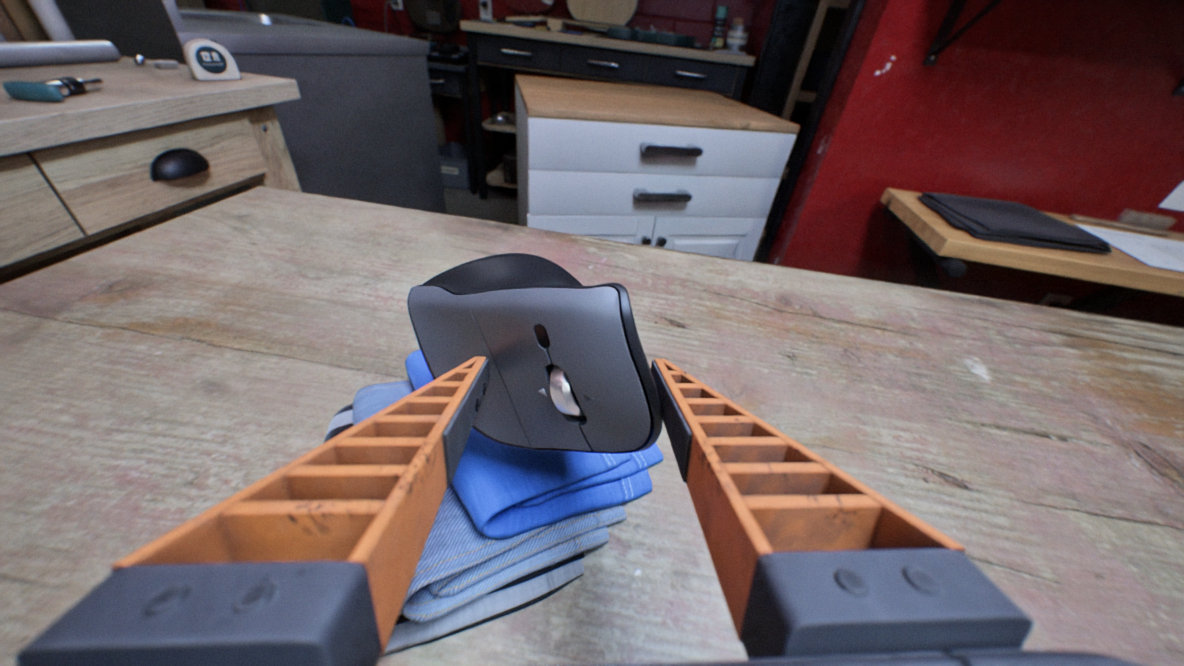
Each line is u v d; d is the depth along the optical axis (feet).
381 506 0.257
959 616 0.201
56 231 1.901
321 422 0.901
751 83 6.730
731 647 0.643
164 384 0.942
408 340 1.143
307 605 0.193
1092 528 0.876
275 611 0.190
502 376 0.527
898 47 3.017
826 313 1.477
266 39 3.575
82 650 0.174
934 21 2.907
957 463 0.982
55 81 1.955
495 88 8.653
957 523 0.854
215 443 0.836
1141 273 2.469
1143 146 3.161
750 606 0.239
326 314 1.199
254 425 0.878
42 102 1.895
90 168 1.983
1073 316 1.643
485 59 6.889
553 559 0.680
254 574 0.207
